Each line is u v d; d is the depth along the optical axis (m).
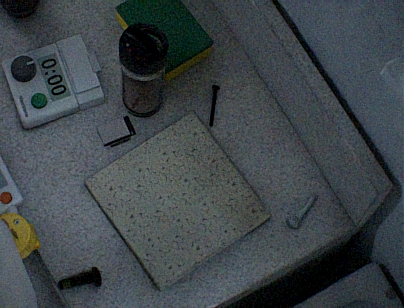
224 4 1.025
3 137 0.990
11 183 0.956
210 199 0.972
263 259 0.961
